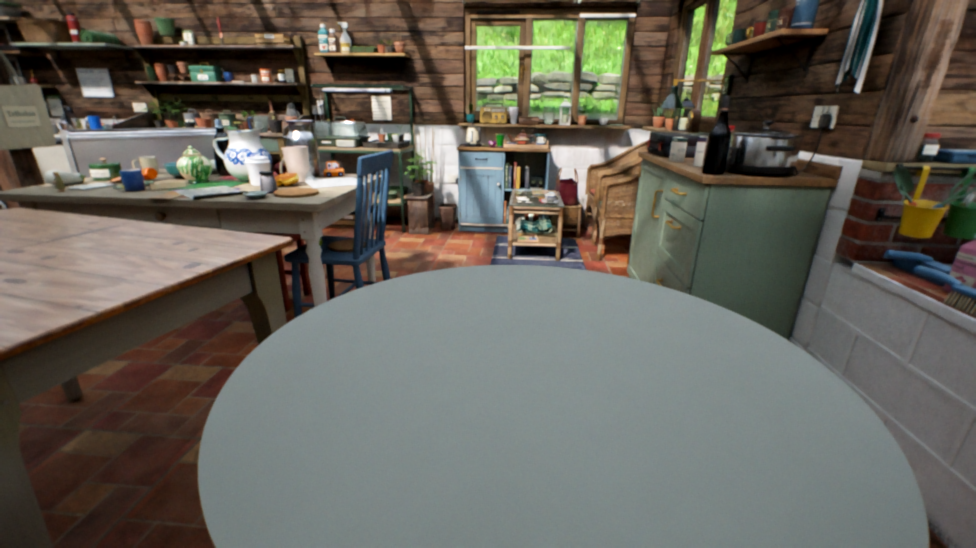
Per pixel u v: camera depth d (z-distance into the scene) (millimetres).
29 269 1004
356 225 2041
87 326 790
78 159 3012
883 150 1515
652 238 2510
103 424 1665
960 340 1233
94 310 810
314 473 476
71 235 1266
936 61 1397
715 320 839
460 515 429
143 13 4303
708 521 427
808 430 551
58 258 1078
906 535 416
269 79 4268
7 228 1328
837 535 415
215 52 4368
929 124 1549
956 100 1516
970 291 1225
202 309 1072
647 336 776
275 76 4396
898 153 1498
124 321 900
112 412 1730
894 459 507
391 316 837
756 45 2141
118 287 913
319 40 4134
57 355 795
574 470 485
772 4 2263
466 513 432
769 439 535
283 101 4438
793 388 635
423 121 4417
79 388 1791
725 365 691
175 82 4287
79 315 790
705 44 3221
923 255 1483
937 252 1591
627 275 3251
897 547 404
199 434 1621
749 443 528
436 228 4448
